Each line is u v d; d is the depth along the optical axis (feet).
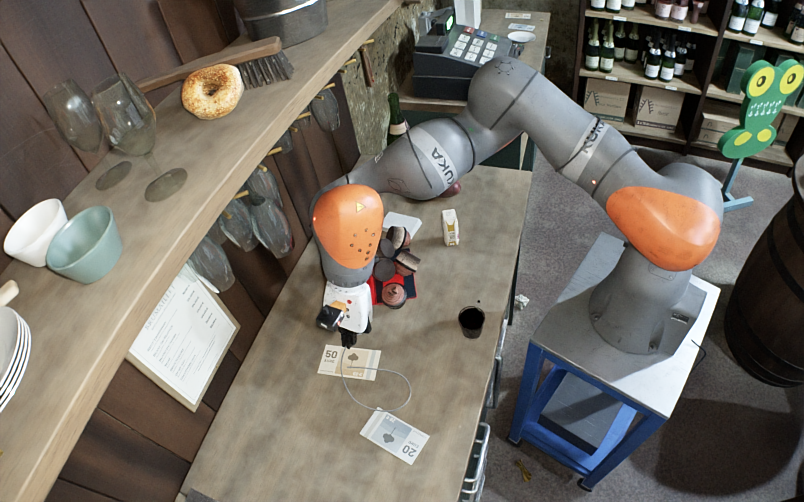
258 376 3.408
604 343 3.327
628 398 3.078
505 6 8.716
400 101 5.742
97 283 1.378
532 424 5.138
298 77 2.124
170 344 2.665
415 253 4.020
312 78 2.095
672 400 2.943
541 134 2.580
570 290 3.679
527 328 6.790
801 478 4.602
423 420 3.043
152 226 1.527
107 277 1.389
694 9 6.627
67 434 1.060
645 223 2.351
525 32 6.741
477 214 4.236
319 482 2.831
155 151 1.887
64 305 1.333
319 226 2.575
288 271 4.038
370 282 3.837
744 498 4.633
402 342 3.462
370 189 2.570
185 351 2.814
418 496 2.709
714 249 7.240
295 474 2.880
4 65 1.360
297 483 2.838
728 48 7.545
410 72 6.263
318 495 2.773
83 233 1.457
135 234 1.514
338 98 4.336
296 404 3.223
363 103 5.065
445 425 3.000
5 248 1.380
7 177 1.487
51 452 1.005
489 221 4.160
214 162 1.729
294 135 3.726
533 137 2.648
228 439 3.086
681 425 5.445
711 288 3.484
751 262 5.237
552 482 5.290
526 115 2.540
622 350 3.252
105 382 1.202
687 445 5.252
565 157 2.593
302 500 2.758
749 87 5.851
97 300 1.325
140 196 1.668
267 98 2.023
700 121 8.375
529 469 5.447
